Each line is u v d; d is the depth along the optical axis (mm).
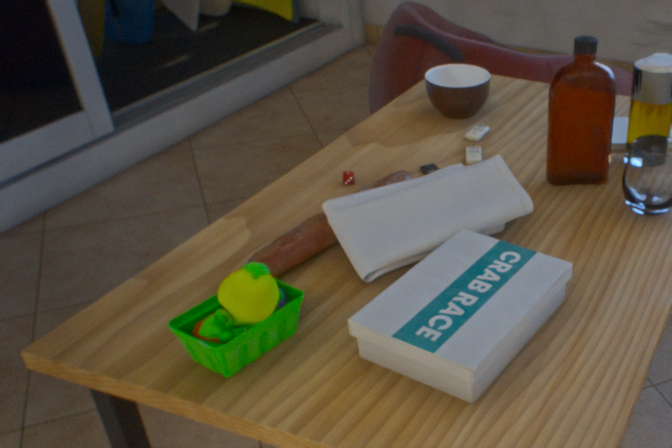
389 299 805
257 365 790
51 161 1854
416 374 771
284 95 2498
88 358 794
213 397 750
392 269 925
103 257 1693
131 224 1810
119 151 2006
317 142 2212
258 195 1086
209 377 774
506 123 1322
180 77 2332
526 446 707
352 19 2849
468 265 862
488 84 1313
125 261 1682
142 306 867
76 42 1840
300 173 1146
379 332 760
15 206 1780
